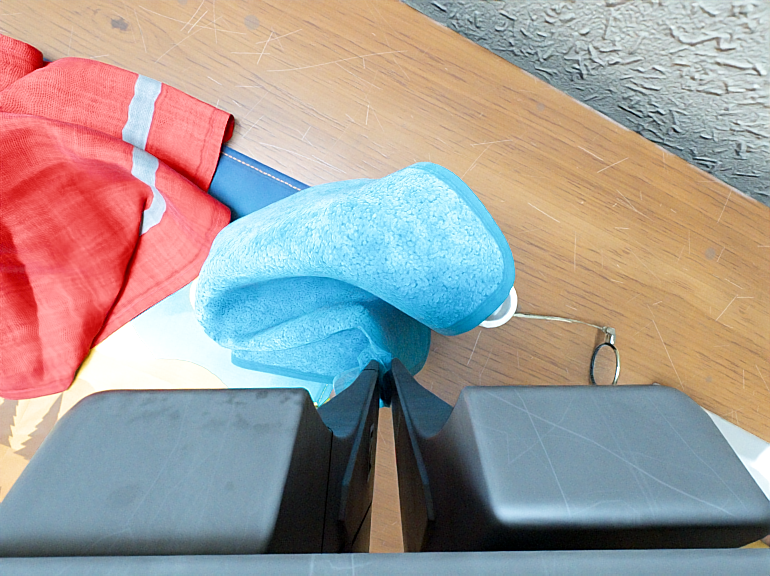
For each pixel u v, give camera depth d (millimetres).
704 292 261
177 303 224
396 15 230
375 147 233
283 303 194
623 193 251
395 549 246
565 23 221
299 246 130
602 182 249
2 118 156
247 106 224
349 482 53
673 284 258
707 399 265
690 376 263
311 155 229
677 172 255
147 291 221
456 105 237
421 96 234
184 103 209
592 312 253
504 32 247
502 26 243
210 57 220
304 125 228
